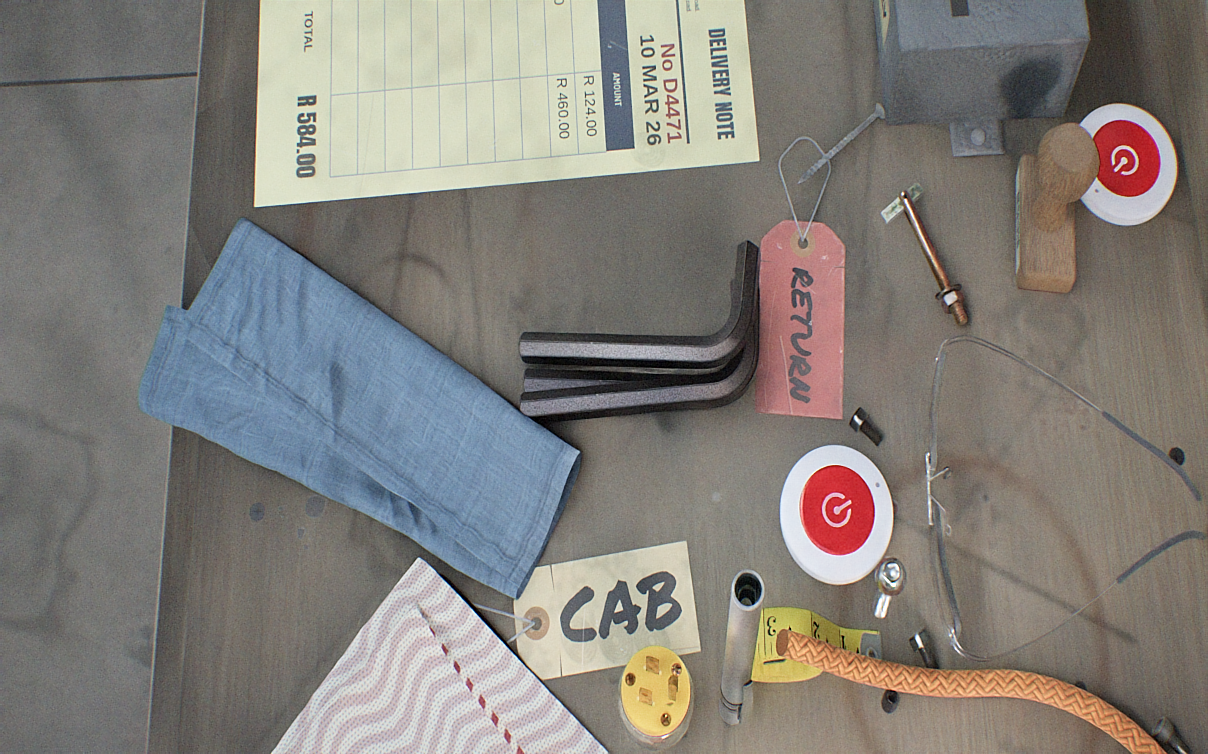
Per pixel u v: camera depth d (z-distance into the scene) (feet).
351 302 2.838
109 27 6.690
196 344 2.837
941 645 2.620
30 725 5.669
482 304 2.863
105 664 5.737
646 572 2.676
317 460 2.738
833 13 3.053
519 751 2.544
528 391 2.761
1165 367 2.778
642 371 2.807
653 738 2.467
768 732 2.580
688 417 2.774
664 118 2.982
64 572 5.863
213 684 2.637
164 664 2.650
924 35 2.786
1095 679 2.593
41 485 5.985
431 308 2.863
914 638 2.591
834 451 2.701
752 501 2.717
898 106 2.912
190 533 2.729
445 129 2.988
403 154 2.972
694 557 2.686
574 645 2.637
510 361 2.822
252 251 2.883
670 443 2.759
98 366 6.148
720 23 3.050
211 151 2.990
